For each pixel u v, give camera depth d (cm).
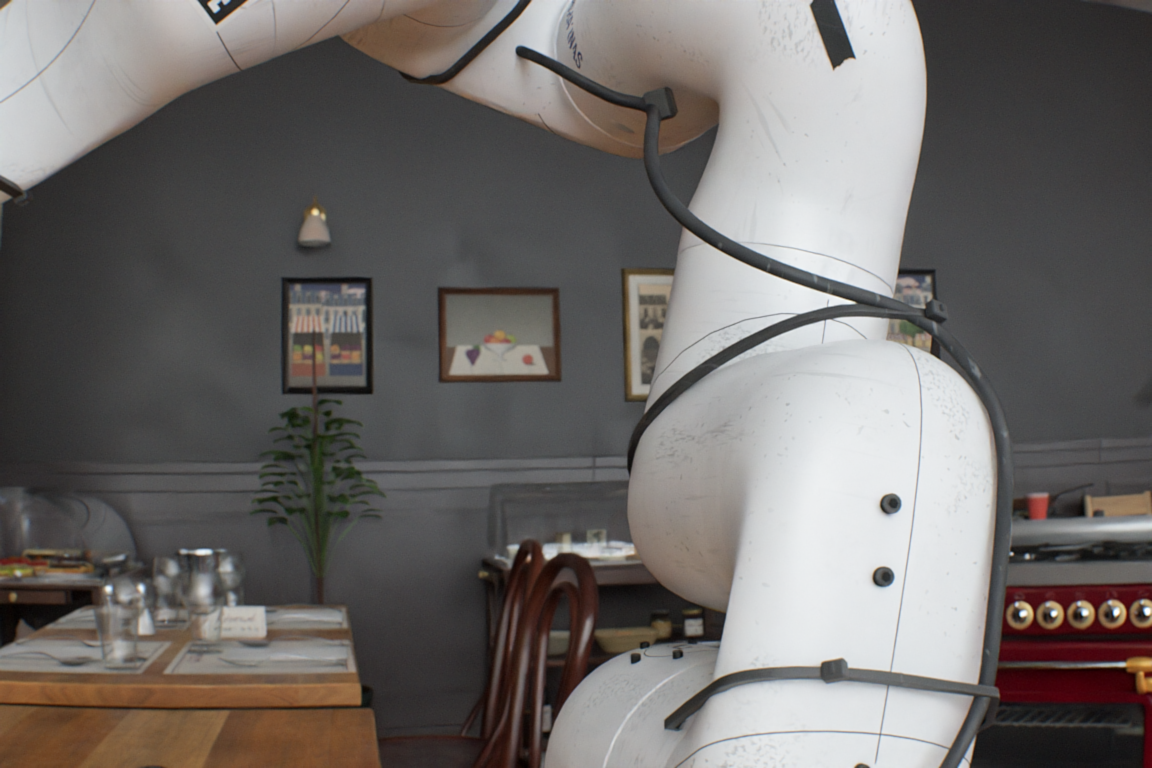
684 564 41.4
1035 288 529.8
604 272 481.2
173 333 437.2
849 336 43.8
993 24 540.0
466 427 461.4
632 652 45.5
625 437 476.3
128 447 428.6
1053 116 542.7
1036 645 235.6
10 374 419.3
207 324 440.8
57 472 418.1
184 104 446.3
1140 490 533.9
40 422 420.7
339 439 449.0
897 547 34.7
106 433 426.9
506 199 474.4
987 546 36.3
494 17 51.6
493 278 470.0
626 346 478.0
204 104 448.3
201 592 405.0
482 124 475.1
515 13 50.1
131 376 431.5
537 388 469.8
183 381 436.4
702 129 51.8
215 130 448.5
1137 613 223.0
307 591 440.0
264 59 41.1
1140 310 543.8
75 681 161.5
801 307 43.3
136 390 431.5
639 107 46.5
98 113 41.1
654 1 43.9
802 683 33.5
